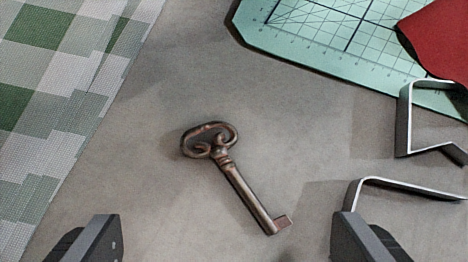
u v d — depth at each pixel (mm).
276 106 228
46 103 214
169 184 212
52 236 201
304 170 219
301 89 232
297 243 208
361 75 234
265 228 204
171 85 227
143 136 218
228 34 239
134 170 213
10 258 195
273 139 223
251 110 226
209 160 217
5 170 203
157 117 222
